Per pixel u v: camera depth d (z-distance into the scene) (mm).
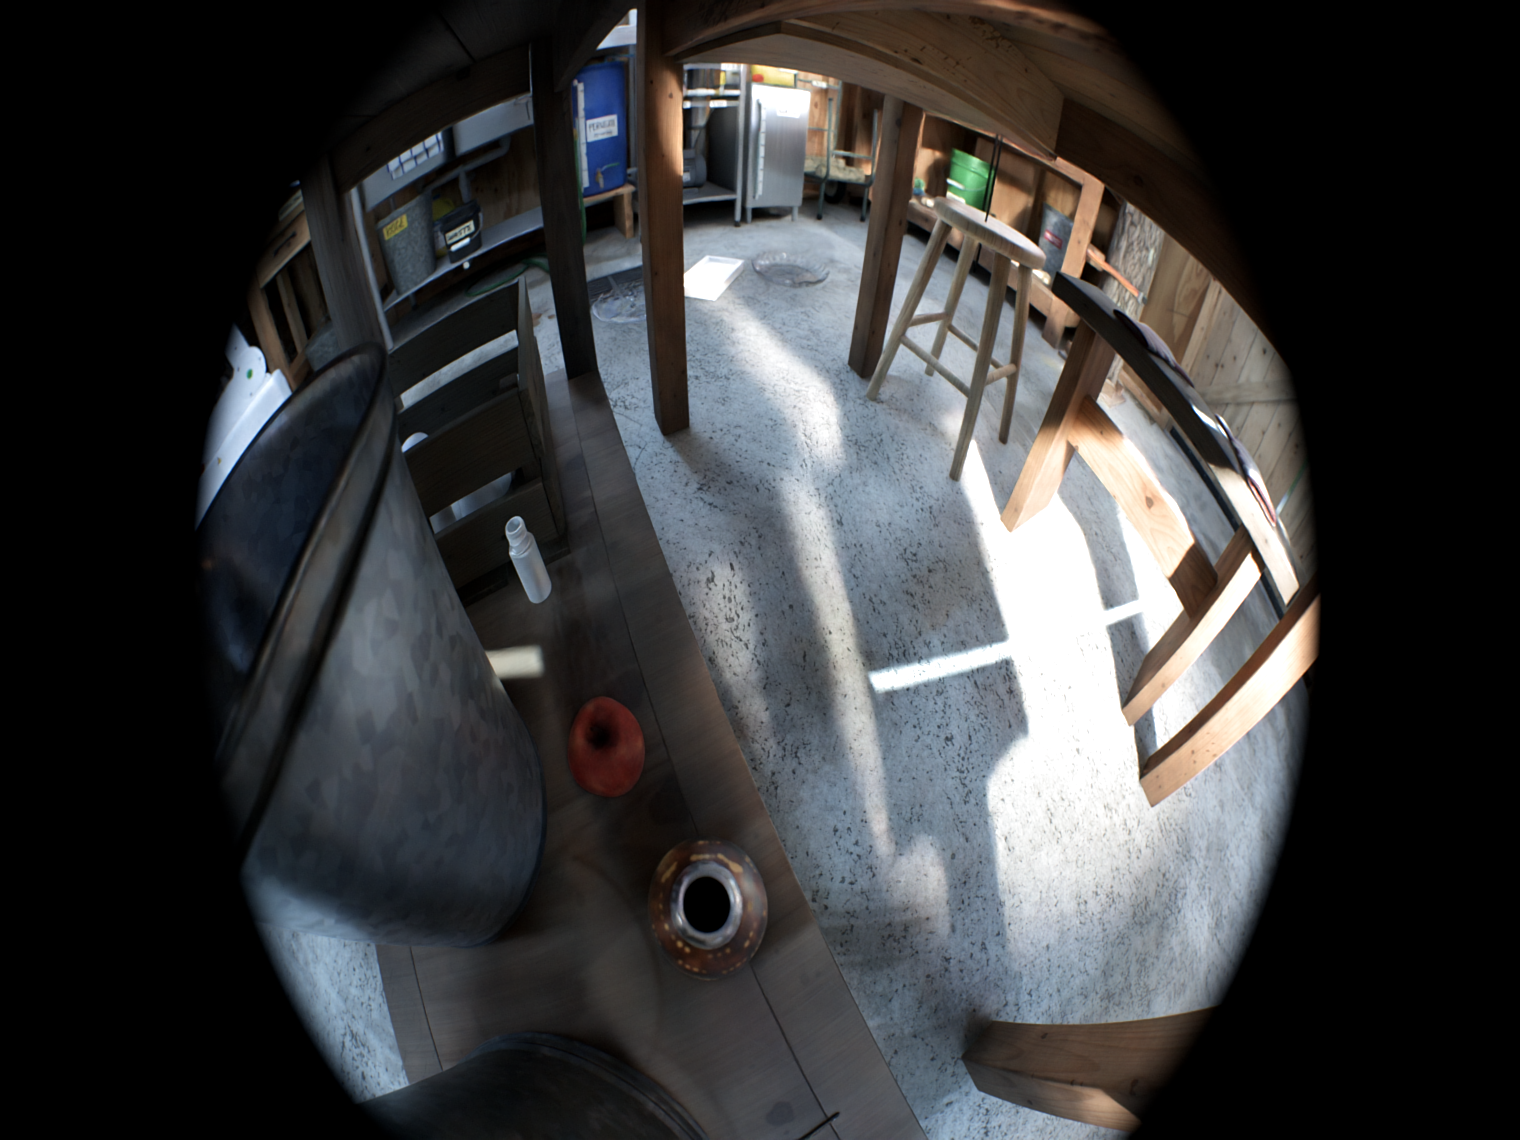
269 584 159
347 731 102
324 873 84
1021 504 732
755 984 285
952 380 775
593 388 681
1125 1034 142
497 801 241
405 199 1130
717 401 926
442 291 1559
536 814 315
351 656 105
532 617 446
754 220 1858
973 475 866
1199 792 467
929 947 416
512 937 277
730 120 1535
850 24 209
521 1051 200
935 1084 317
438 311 1391
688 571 682
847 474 824
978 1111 283
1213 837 406
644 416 888
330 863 88
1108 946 369
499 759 252
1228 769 477
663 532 721
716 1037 259
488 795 228
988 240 563
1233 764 480
